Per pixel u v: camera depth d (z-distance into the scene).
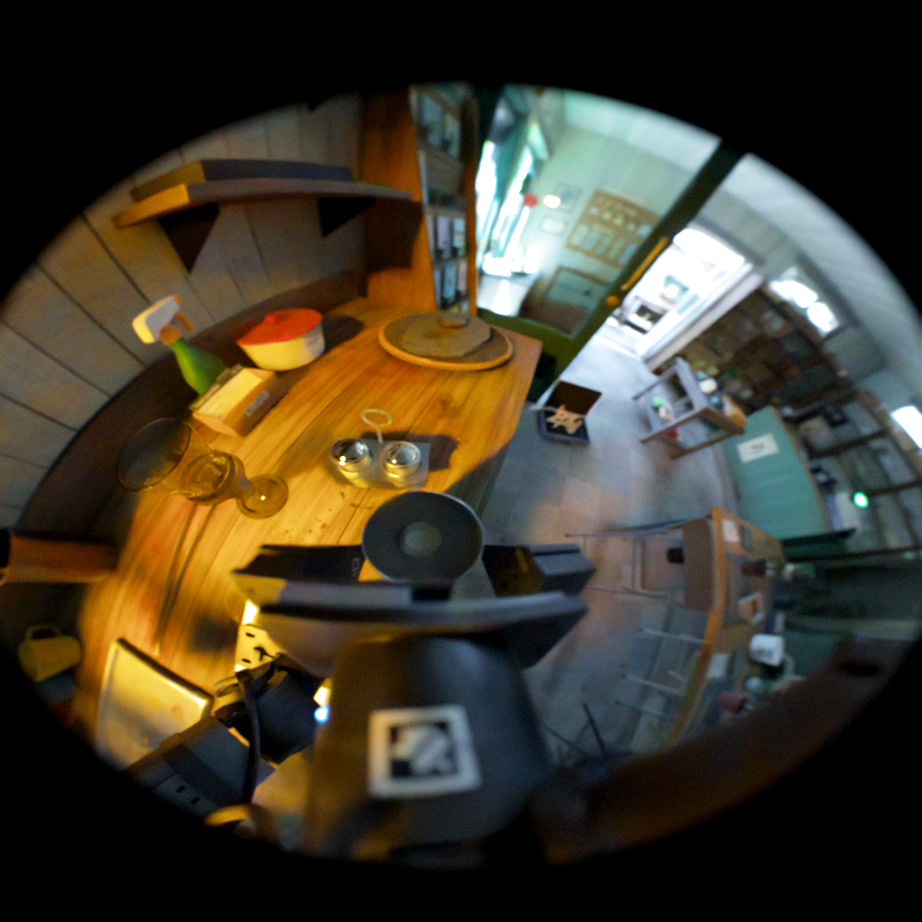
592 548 1.283
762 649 0.373
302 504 0.285
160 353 0.216
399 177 0.202
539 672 0.908
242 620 0.201
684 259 2.682
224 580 0.217
